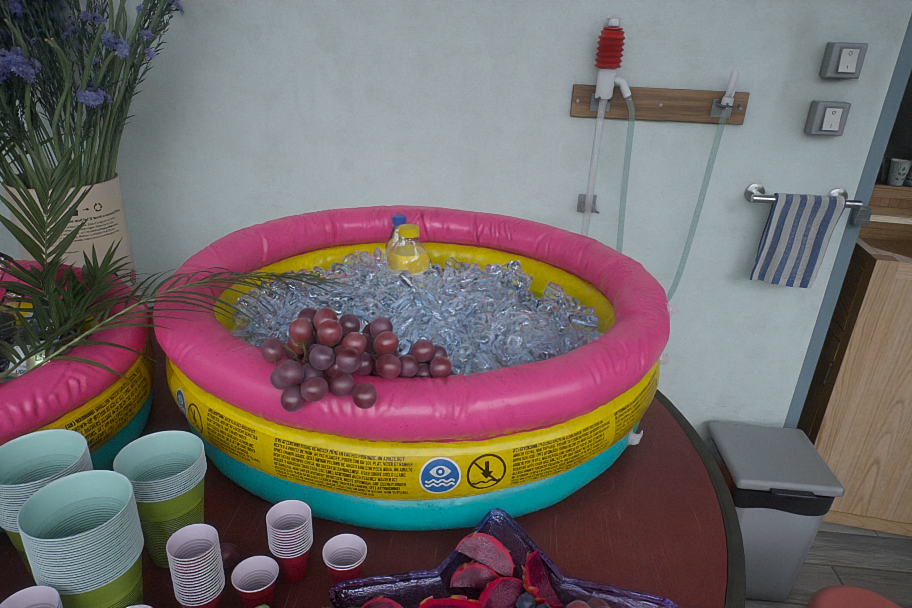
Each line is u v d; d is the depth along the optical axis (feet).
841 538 6.152
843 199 4.634
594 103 4.682
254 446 2.594
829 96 4.569
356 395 2.277
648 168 4.894
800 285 4.908
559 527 2.785
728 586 2.523
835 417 5.631
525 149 4.920
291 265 4.339
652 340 2.914
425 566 2.556
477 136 4.912
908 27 4.363
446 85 4.778
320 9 4.640
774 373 5.514
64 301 3.166
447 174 5.056
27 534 1.834
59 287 3.255
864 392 5.506
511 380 2.469
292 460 2.534
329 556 2.425
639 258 5.198
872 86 4.516
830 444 5.743
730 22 4.432
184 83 4.950
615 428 2.826
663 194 4.966
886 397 5.481
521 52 4.636
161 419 3.412
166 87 4.976
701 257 5.146
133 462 2.459
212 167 5.211
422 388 2.414
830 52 4.365
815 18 4.375
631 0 4.432
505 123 4.853
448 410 2.372
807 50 4.460
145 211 5.426
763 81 4.568
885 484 5.805
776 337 5.374
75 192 3.581
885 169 8.935
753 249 5.080
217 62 4.862
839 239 4.985
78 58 4.607
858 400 5.547
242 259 3.859
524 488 2.727
